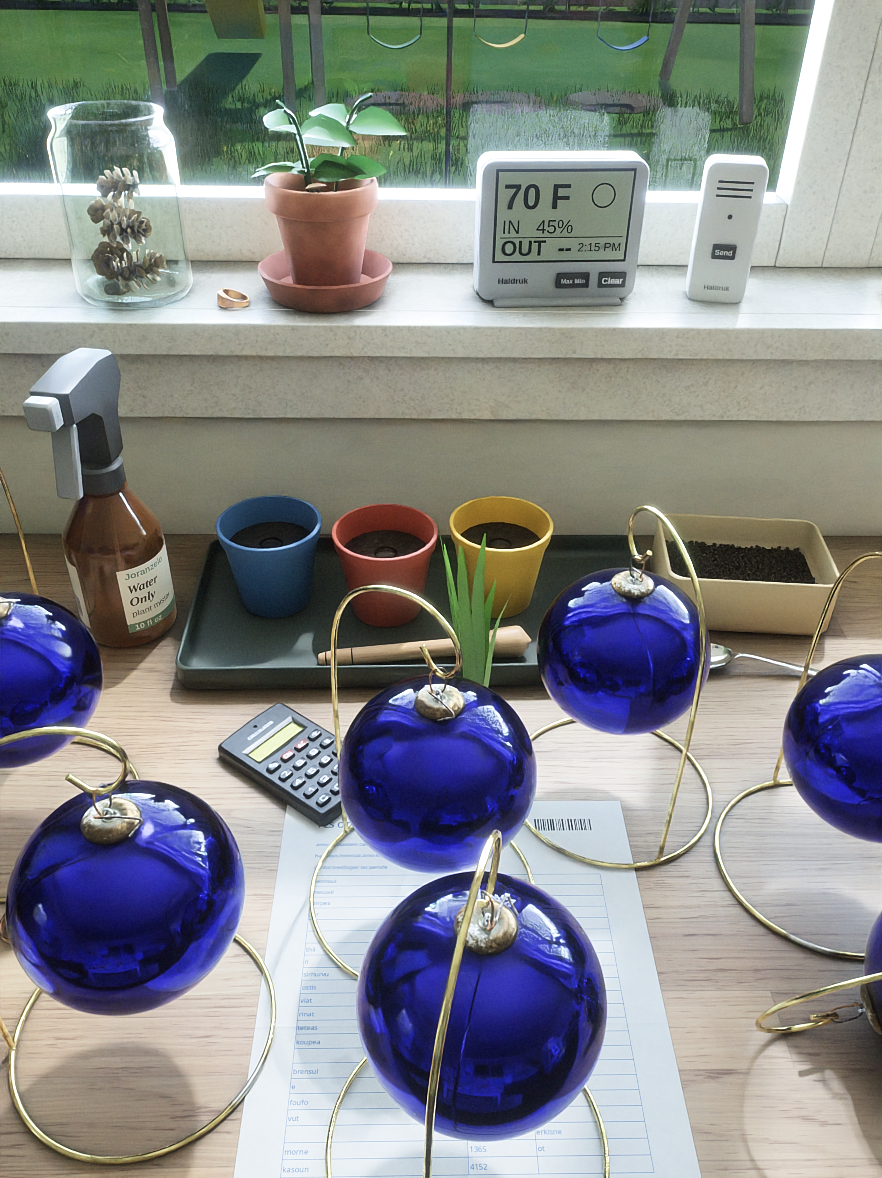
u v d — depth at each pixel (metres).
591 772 0.644
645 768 0.648
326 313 0.750
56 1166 0.445
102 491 0.679
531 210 0.733
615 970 0.528
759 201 0.735
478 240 0.748
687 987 0.521
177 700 0.694
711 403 0.795
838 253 0.849
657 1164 0.449
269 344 0.740
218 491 0.848
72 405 0.617
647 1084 0.478
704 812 0.618
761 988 0.521
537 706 0.695
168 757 0.649
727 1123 0.465
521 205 0.730
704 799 0.627
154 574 0.719
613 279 0.768
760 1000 0.516
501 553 0.718
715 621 0.758
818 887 0.574
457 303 0.772
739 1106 0.471
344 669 0.693
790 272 0.845
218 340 0.738
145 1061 0.484
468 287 0.802
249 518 0.775
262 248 0.838
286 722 0.664
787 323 0.748
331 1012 0.506
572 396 0.789
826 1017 0.482
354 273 0.759
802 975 0.528
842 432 0.827
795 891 0.571
